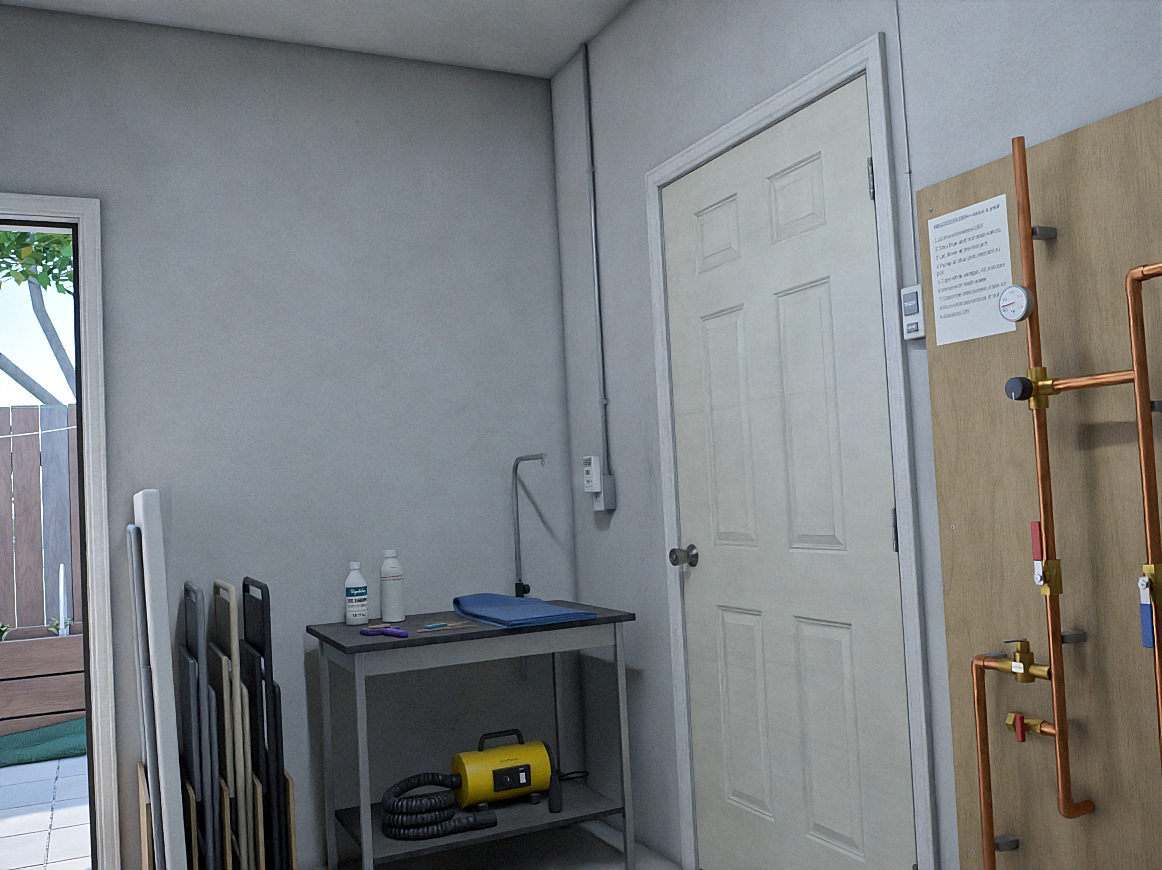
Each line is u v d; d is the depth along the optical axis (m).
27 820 3.856
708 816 2.934
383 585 3.179
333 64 3.427
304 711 3.246
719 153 2.799
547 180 3.756
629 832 3.065
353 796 3.296
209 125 3.234
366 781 2.728
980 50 1.973
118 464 3.053
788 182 2.533
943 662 2.104
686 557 2.944
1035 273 1.853
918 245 2.138
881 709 2.274
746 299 2.703
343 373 3.374
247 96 3.293
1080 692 1.788
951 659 2.060
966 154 2.014
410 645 2.776
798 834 2.556
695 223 2.925
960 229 2.010
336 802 3.271
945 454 2.062
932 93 2.090
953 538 2.048
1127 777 1.707
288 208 3.329
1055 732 1.750
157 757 2.503
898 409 2.182
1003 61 1.925
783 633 2.594
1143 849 1.682
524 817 3.009
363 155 3.453
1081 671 1.785
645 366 3.201
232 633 2.732
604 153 3.415
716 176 2.815
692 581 2.982
